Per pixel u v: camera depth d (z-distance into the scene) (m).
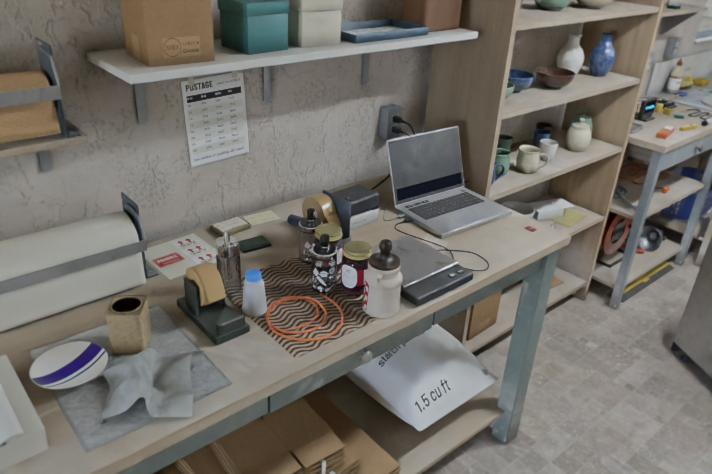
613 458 2.315
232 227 1.865
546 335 2.977
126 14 1.434
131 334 1.326
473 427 2.220
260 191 2.026
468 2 2.076
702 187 3.407
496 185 2.392
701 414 2.543
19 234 1.573
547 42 2.759
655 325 3.091
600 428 2.448
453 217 1.993
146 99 1.653
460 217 1.995
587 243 3.143
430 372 2.093
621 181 3.393
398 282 1.483
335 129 2.135
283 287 1.612
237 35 1.566
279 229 1.903
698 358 2.713
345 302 1.565
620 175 3.473
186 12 1.394
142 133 1.683
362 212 1.933
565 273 3.270
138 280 1.570
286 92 1.941
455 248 1.846
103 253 1.466
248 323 1.472
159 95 1.672
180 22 1.395
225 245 1.516
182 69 1.399
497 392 2.606
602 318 3.125
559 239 1.927
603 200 3.008
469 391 2.141
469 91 2.177
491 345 2.889
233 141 1.880
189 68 1.409
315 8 1.634
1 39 1.380
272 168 2.022
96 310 1.491
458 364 2.158
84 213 1.663
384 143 2.323
